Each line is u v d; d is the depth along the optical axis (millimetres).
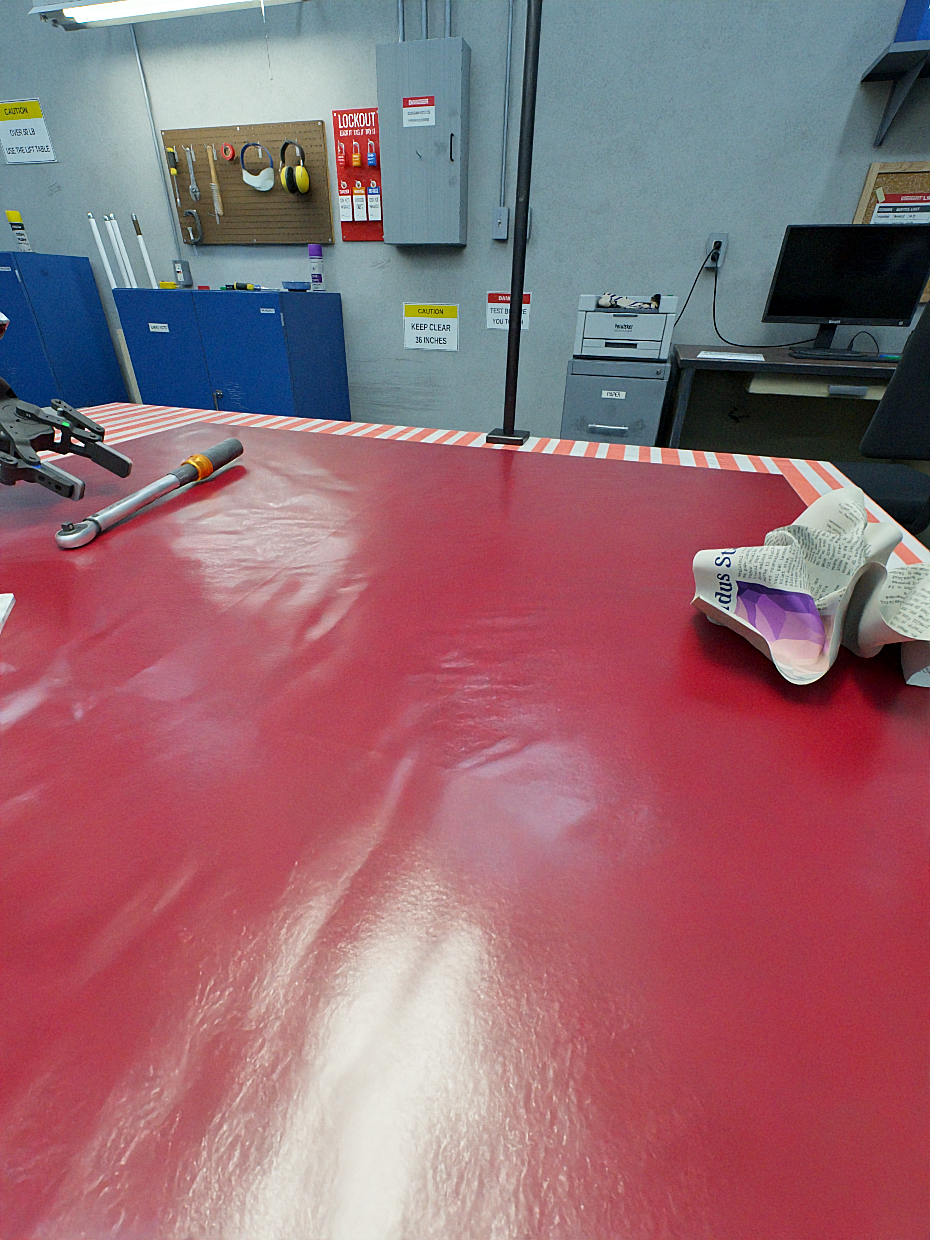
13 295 2797
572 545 500
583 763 265
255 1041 164
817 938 194
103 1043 163
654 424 2077
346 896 204
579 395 2104
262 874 211
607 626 377
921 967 186
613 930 195
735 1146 146
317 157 2500
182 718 287
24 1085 154
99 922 194
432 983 179
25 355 2961
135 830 227
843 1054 164
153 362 2670
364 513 563
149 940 189
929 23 1643
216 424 926
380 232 2591
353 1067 159
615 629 374
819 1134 148
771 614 351
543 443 855
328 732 280
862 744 280
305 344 2568
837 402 2343
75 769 255
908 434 1286
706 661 342
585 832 231
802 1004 175
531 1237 131
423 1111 151
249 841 224
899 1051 165
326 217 2613
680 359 1852
